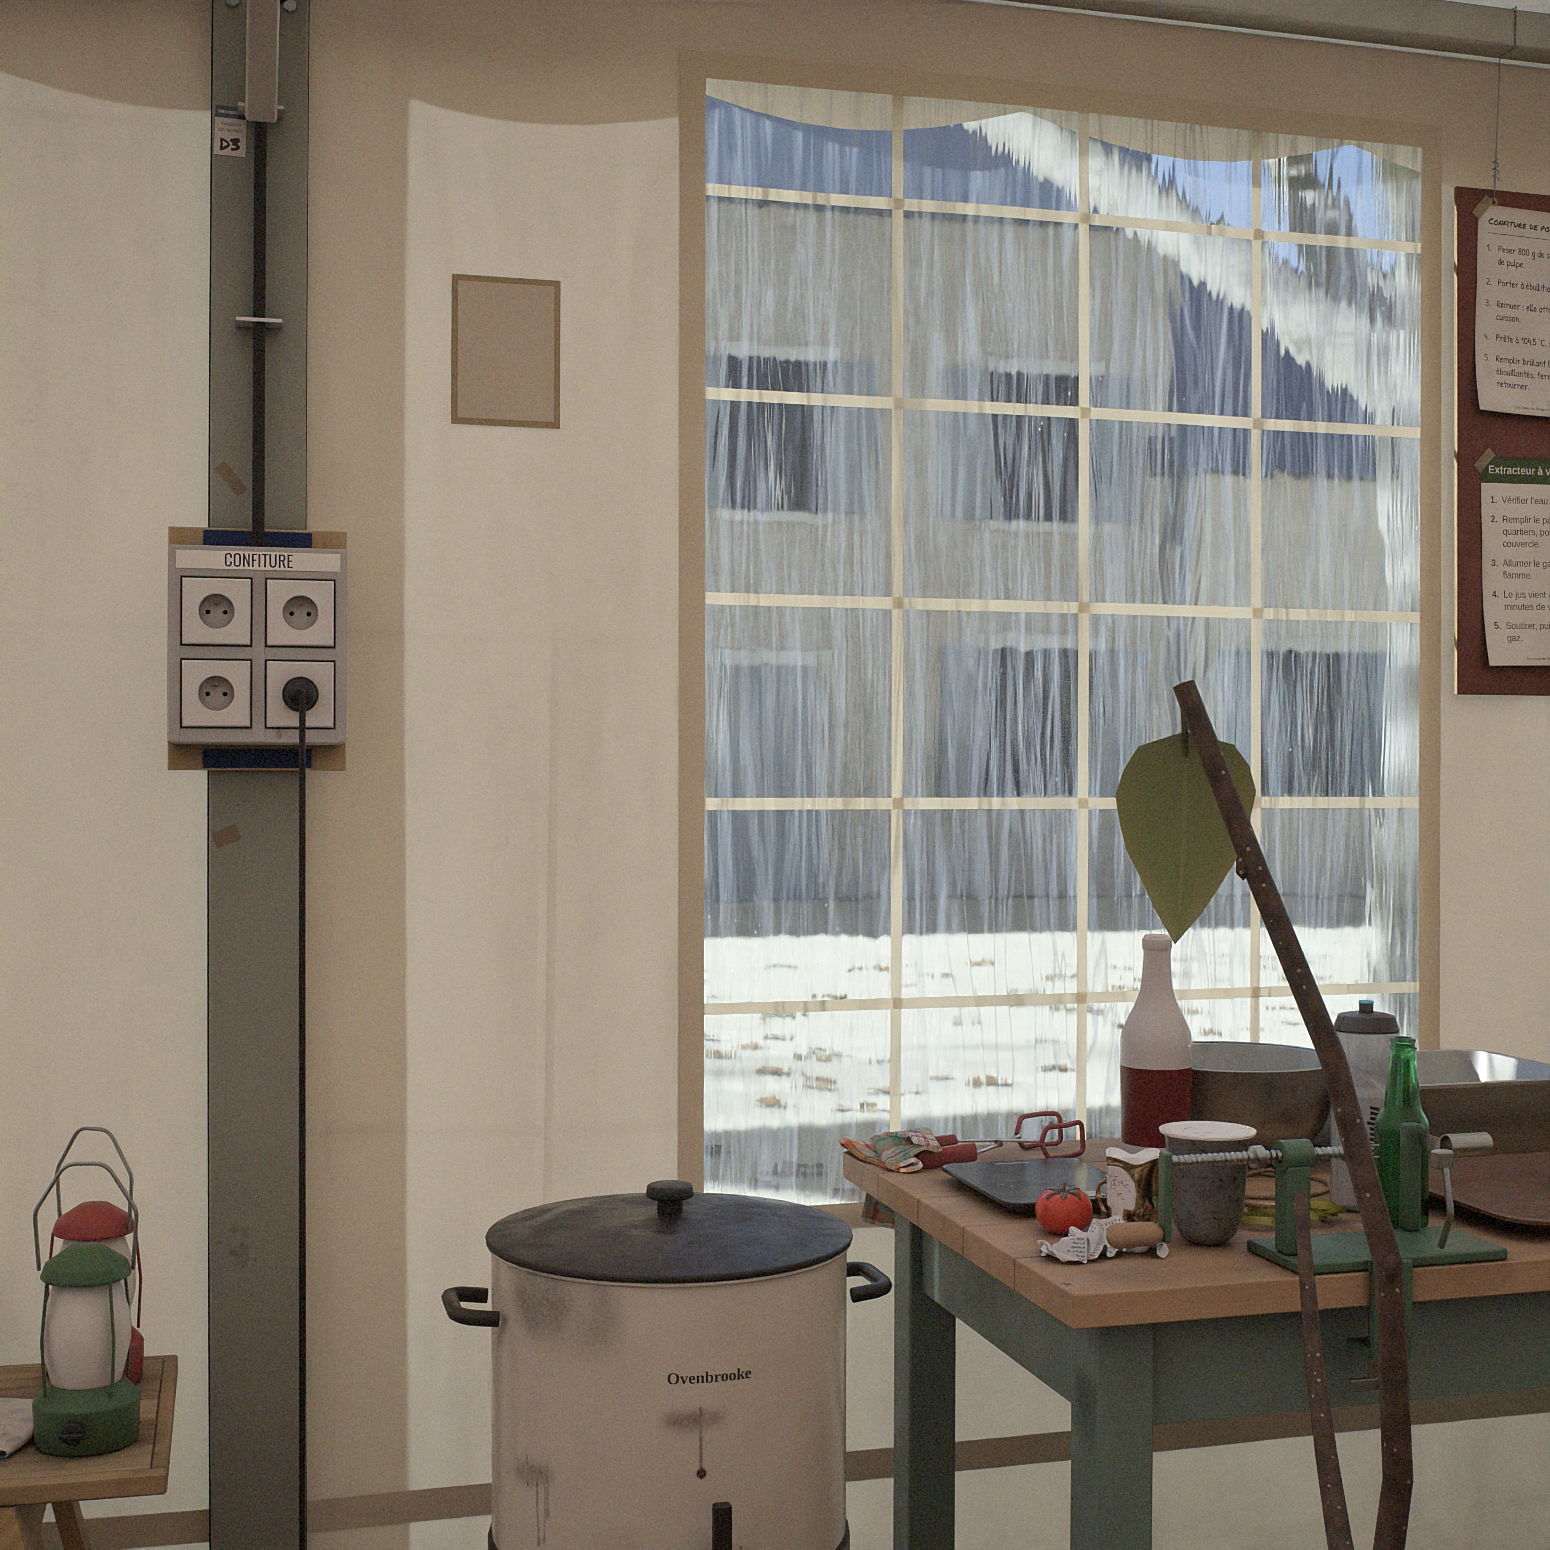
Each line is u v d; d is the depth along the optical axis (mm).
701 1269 1842
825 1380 1921
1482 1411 2842
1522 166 2856
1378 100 2786
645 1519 1833
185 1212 2370
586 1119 2503
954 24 2619
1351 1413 2789
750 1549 1853
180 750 2304
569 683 2499
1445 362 2823
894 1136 2415
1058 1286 1812
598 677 2507
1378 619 2796
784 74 2565
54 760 2331
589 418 2504
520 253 2481
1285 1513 2765
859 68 2589
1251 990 2745
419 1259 2450
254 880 2340
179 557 2214
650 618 2522
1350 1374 1931
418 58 2443
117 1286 1966
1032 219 2648
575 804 2501
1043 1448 2665
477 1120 2471
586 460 2504
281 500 2346
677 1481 1833
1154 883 546
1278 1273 1854
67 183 2331
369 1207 2430
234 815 2333
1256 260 2744
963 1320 2229
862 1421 2600
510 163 2476
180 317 2365
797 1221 2004
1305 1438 2773
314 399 2407
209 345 2368
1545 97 2859
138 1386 2148
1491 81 2834
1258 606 2748
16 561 2319
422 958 2450
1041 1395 2666
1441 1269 1877
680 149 2531
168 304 2362
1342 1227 2042
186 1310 2371
